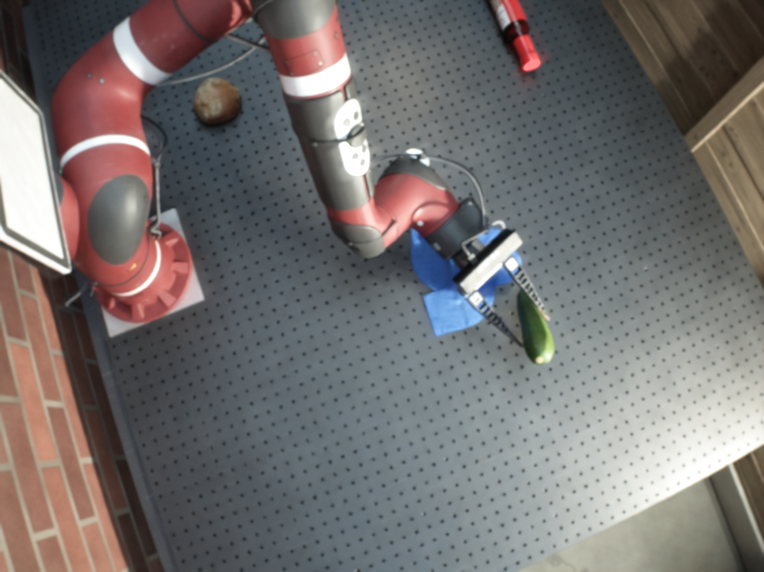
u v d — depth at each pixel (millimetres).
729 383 1086
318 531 1033
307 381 1097
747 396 1079
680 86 1331
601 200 1176
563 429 1071
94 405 1196
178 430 1077
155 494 1049
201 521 1038
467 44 1264
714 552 1741
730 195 1299
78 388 1151
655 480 1046
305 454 1066
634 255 1148
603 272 1141
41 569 782
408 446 1068
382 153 1203
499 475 1053
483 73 1246
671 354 1101
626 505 1036
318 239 1161
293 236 1163
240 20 803
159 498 1047
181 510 1042
